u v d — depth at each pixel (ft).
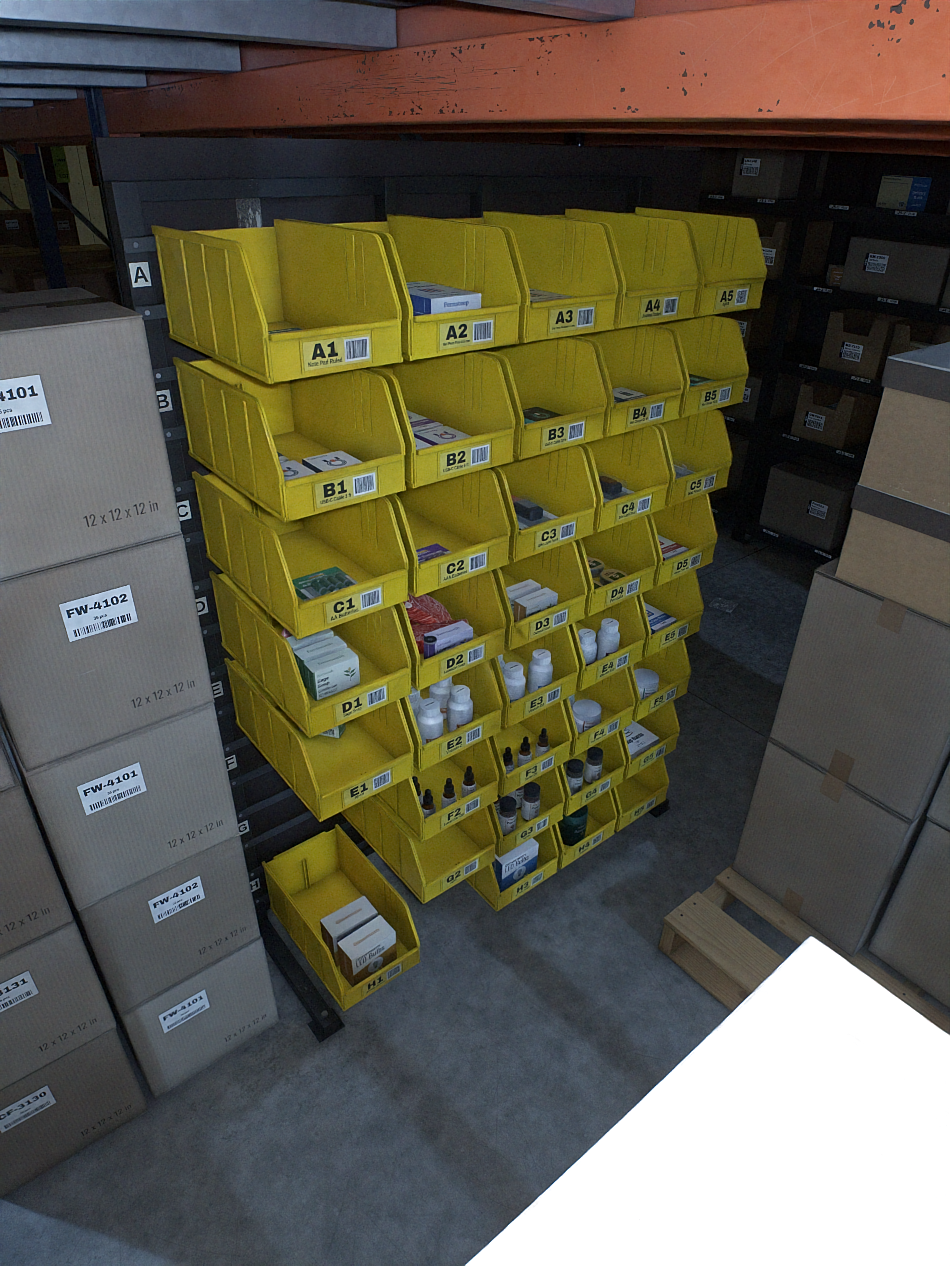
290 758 4.934
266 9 2.555
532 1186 5.179
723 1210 0.636
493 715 5.511
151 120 4.642
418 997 6.367
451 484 5.150
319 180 4.480
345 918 6.203
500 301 4.243
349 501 4.015
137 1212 4.973
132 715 4.200
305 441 4.821
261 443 3.773
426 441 4.667
